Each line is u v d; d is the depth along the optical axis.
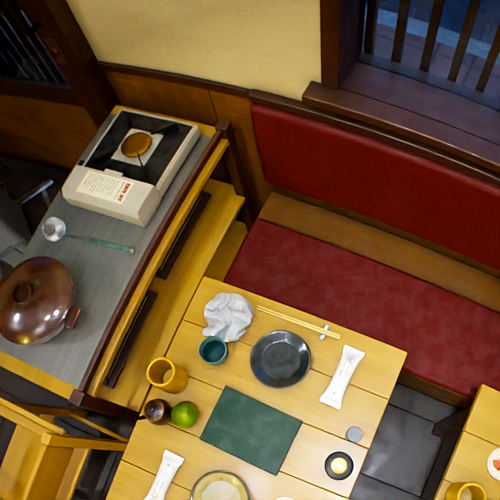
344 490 1.314
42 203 2.157
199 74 1.169
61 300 1.162
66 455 1.369
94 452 2.027
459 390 1.605
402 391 2.048
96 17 0.998
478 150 1.045
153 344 1.603
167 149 1.251
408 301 1.634
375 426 1.331
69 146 1.774
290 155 1.363
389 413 2.039
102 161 1.246
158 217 1.293
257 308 1.362
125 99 1.389
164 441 1.329
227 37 0.992
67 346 1.256
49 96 1.382
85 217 1.296
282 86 1.128
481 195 1.198
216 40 1.012
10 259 1.971
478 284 1.678
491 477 1.315
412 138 1.078
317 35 0.909
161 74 1.192
